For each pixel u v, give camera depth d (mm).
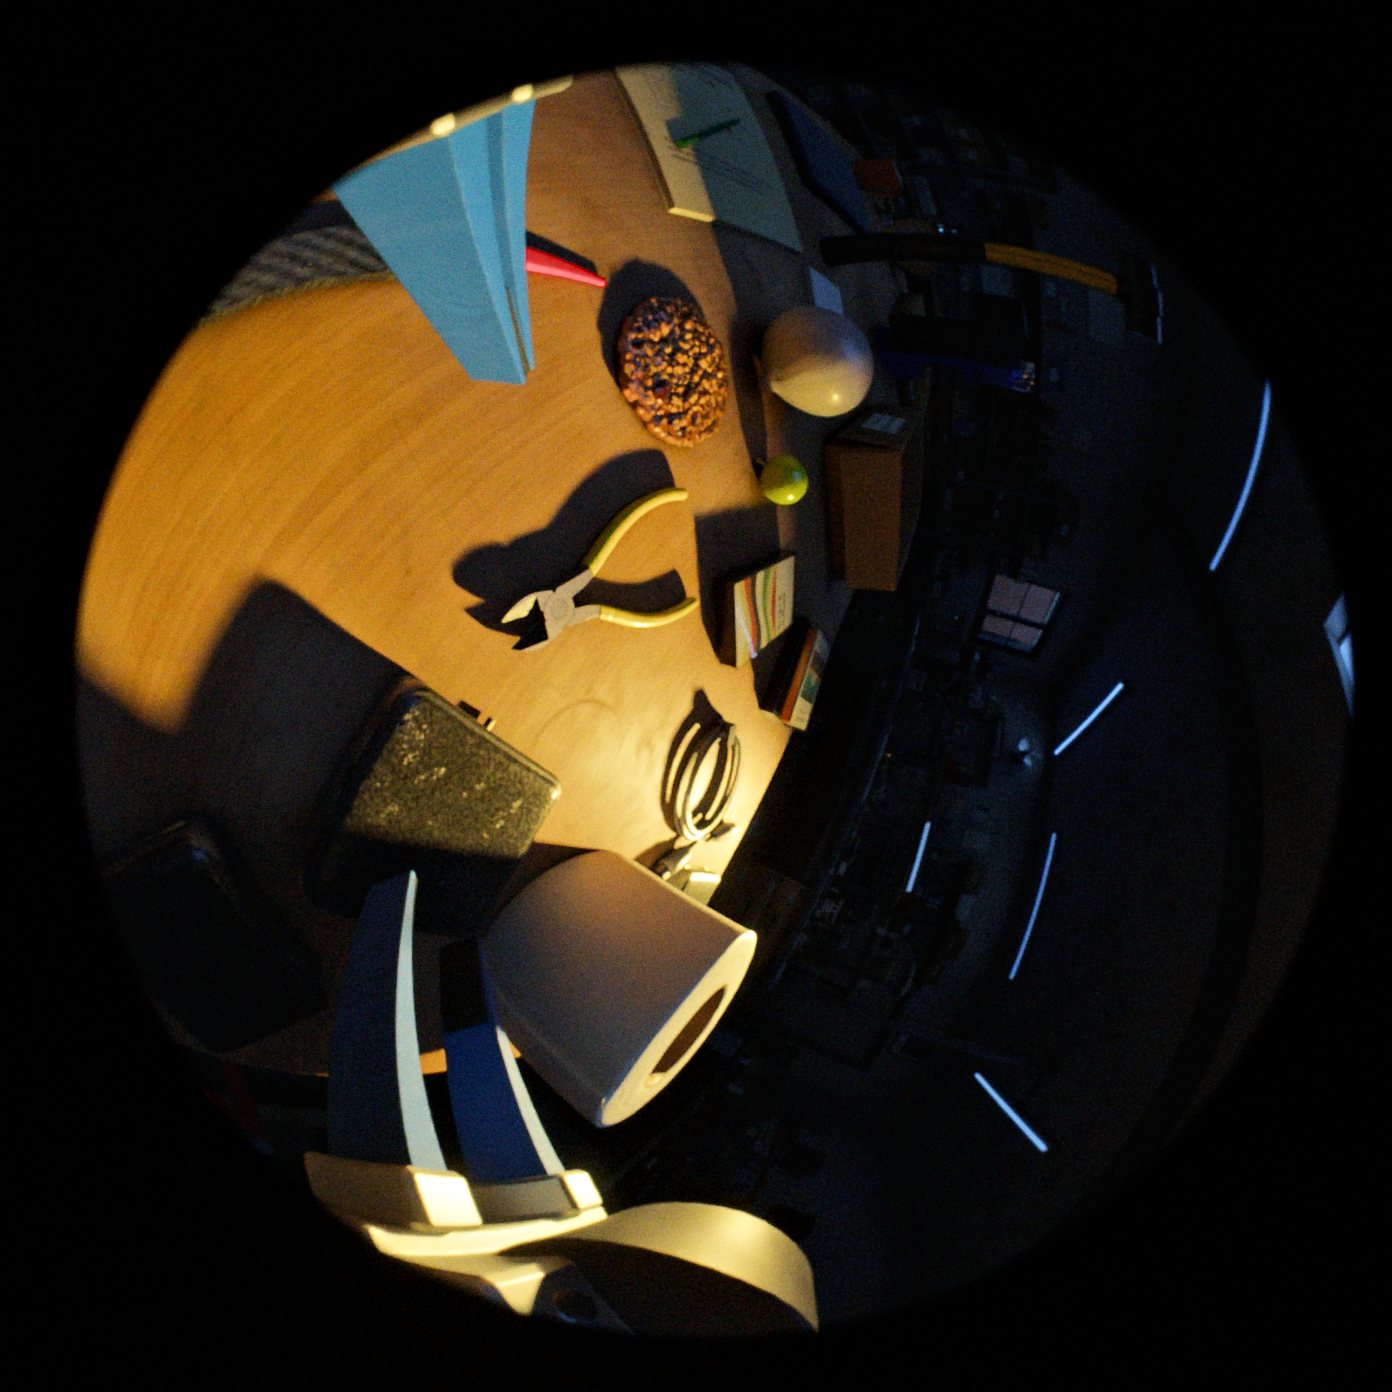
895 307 485
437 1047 125
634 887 192
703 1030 190
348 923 89
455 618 115
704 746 282
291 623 64
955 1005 2412
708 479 208
